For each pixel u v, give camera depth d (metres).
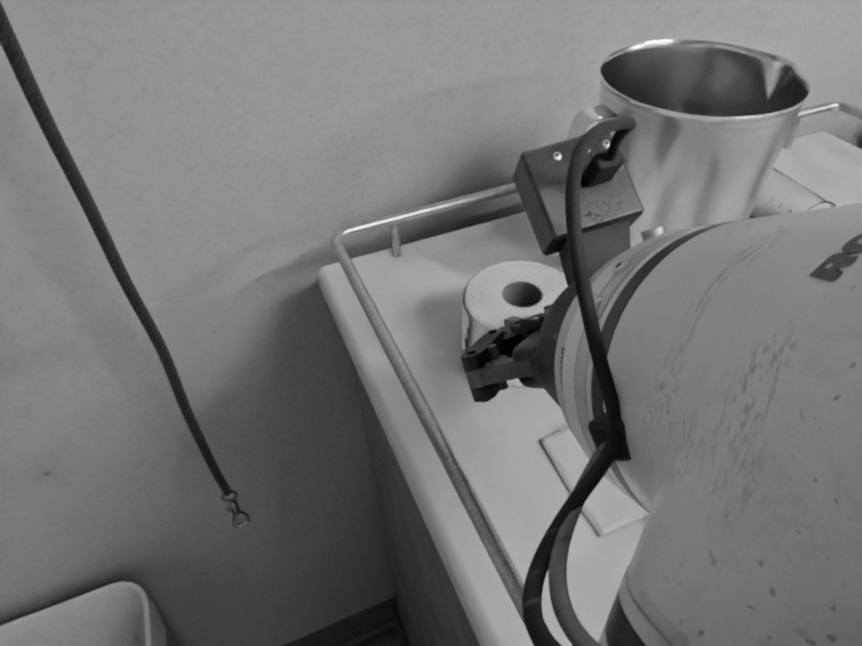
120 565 0.797
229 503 0.721
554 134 0.641
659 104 0.516
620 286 0.185
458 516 0.378
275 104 0.507
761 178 0.433
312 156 0.549
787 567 0.096
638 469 0.160
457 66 0.550
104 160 0.482
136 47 0.443
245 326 0.637
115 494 0.714
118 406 0.636
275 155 0.535
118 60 0.443
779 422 0.104
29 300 0.528
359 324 0.508
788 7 0.659
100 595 0.755
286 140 0.530
